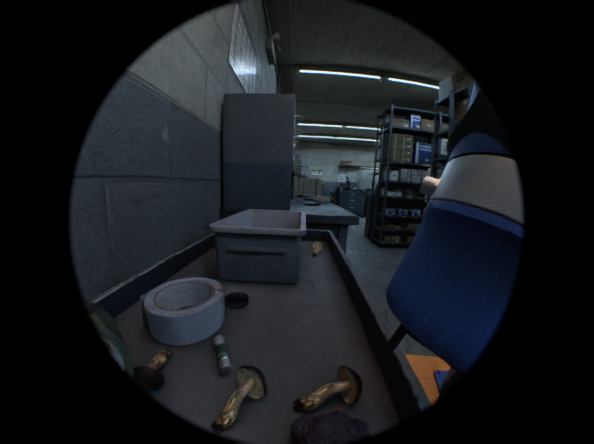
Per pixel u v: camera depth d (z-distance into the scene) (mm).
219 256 407
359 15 1500
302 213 619
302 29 1784
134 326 252
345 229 873
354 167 7467
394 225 3504
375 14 1441
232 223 504
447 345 66
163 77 411
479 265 63
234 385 187
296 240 394
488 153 60
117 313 266
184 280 314
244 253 403
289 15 1577
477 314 60
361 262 2754
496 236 58
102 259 295
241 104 772
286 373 207
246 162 814
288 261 403
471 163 65
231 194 837
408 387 150
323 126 4963
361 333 275
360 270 2482
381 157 3476
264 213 668
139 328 250
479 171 61
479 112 61
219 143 803
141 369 154
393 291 93
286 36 1907
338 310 331
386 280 2220
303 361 225
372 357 231
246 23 962
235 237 397
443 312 69
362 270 2483
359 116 4320
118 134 312
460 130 76
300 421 126
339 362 224
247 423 148
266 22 1488
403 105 3486
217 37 659
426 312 74
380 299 1823
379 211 3684
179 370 196
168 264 405
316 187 2363
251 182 828
